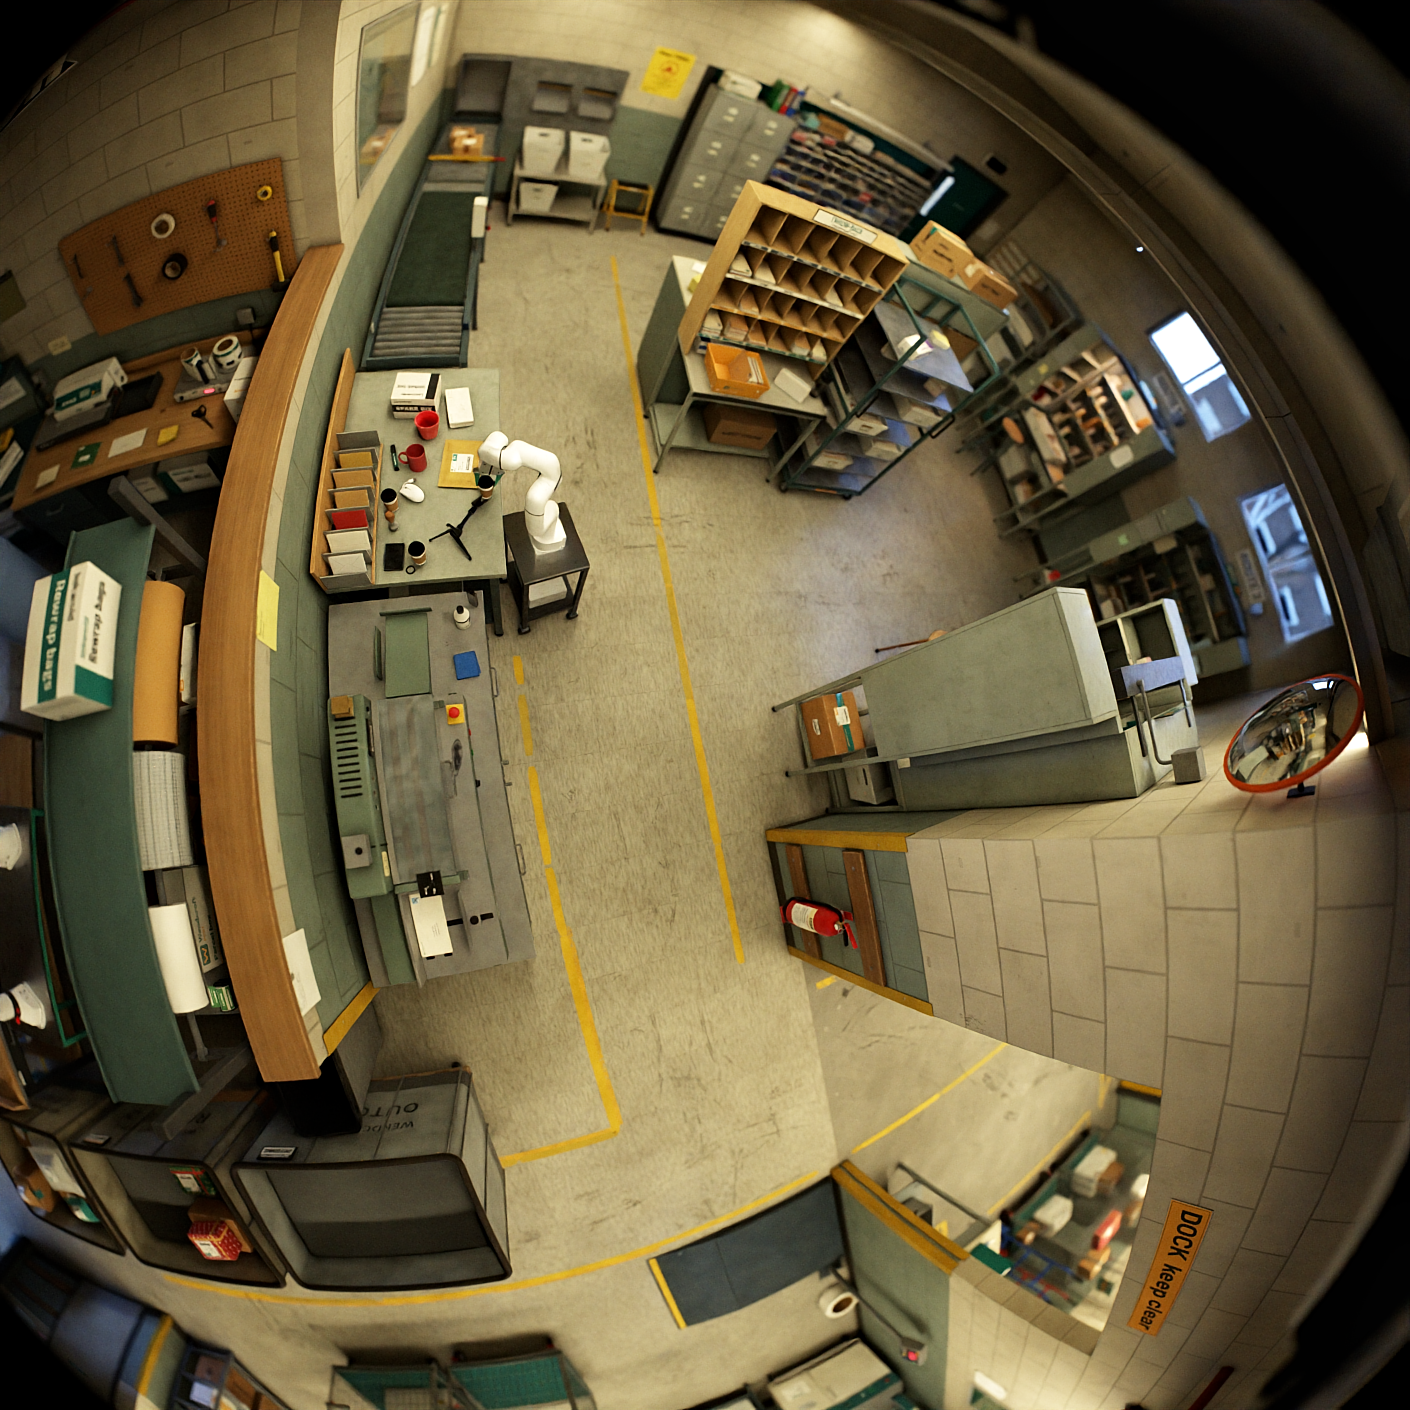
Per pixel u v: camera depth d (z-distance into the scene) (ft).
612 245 11.514
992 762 6.385
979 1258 5.679
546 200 9.836
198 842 3.652
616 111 8.214
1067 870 3.987
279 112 1.686
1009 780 6.145
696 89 7.862
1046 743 5.414
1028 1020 4.351
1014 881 4.562
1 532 2.854
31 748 3.558
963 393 16.560
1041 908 4.258
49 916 3.492
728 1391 5.799
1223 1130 2.146
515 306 9.773
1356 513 6.242
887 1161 9.134
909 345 7.431
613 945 8.049
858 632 11.714
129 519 2.159
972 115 8.332
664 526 10.147
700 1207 7.346
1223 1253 1.506
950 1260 5.197
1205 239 6.173
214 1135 3.111
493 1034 6.895
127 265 2.024
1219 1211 1.812
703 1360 6.036
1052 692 4.689
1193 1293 1.501
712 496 10.815
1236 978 2.420
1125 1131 12.630
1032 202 11.588
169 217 1.912
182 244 2.448
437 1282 3.281
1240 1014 2.323
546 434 9.462
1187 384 9.995
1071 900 3.944
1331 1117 1.252
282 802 3.592
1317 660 8.121
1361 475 4.777
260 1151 3.154
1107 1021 3.488
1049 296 12.975
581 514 9.436
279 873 3.266
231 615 3.162
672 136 9.418
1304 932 1.960
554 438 9.520
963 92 7.494
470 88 6.349
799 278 6.905
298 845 3.763
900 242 7.106
